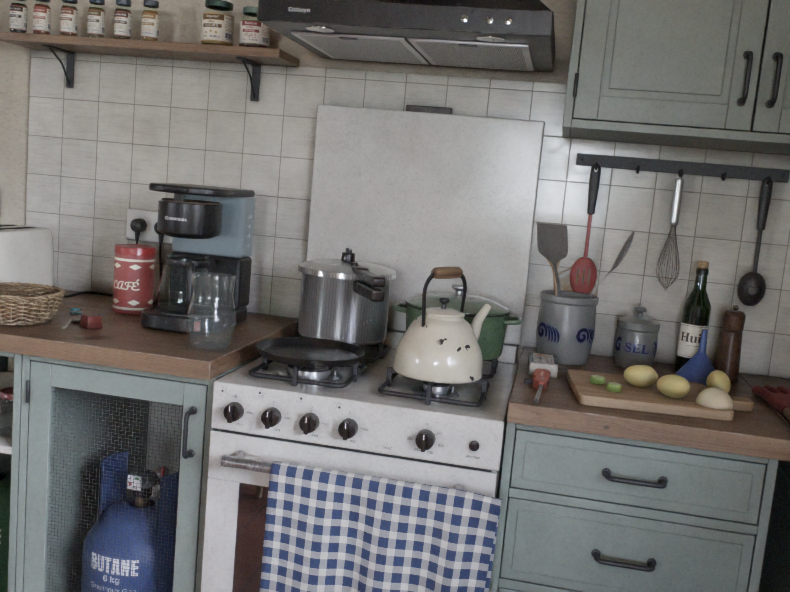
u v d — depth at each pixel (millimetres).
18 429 1847
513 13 1632
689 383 1810
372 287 1854
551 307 1986
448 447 1634
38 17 2193
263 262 2299
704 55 1723
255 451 1709
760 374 2078
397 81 2171
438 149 2140
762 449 1509
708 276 2075
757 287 2056
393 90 2175
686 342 1989
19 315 1893
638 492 1594
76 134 2364
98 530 1958
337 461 1677
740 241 2051
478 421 1617
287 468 1633
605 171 2095
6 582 2024
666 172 2062
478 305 1941
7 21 2375
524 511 1642
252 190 2121
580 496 1619
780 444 1502
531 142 2093
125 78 2316
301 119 2232
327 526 1624
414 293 2195
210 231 1954
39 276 2164
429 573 1601
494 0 1667
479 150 2120
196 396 1754
